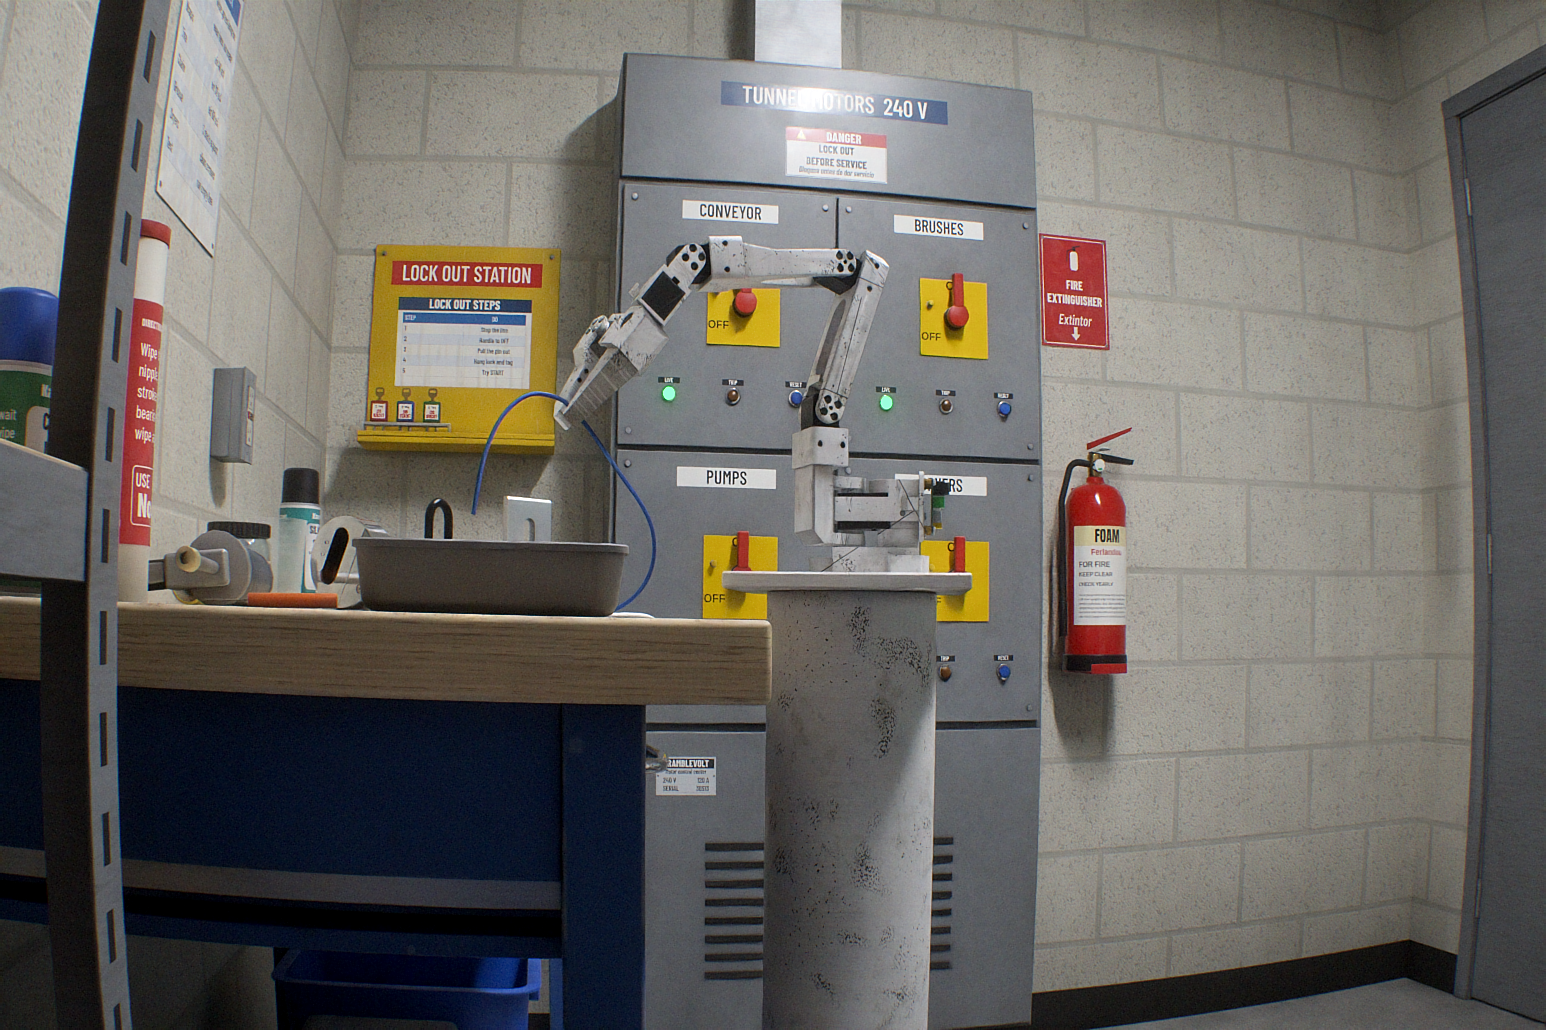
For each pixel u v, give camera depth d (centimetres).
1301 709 311.9
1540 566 271.8
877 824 104.3
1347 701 314.6
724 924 258.7
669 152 266.2
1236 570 310.7
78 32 107.4
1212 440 311.6
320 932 68.3
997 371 275.3
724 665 63.9
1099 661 284.8
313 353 255.0
